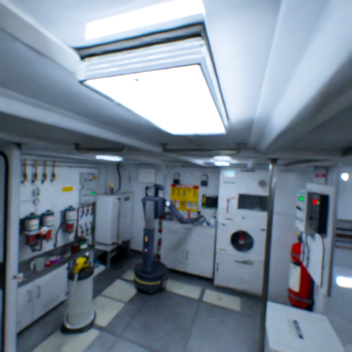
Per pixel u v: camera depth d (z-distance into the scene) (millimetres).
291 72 250
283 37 189
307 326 1864
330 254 1493
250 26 181
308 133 608
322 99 266
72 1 163
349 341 2187
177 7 164
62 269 2471
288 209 2658
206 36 193
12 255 1344
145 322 2259
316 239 1715
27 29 193
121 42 209
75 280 2026
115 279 3092
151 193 3876
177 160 2606
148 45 200
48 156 2629
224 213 2953
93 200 3354
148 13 171
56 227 2797
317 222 1561
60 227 2860
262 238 2777
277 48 206
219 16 171
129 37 204
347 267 2841
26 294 2060
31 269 2197
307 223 1777
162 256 3469
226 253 2953
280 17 167
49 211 2543
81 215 3223
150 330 2150
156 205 2898
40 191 2503
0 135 911
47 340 1959
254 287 2817
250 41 201
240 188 2873
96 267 3338
